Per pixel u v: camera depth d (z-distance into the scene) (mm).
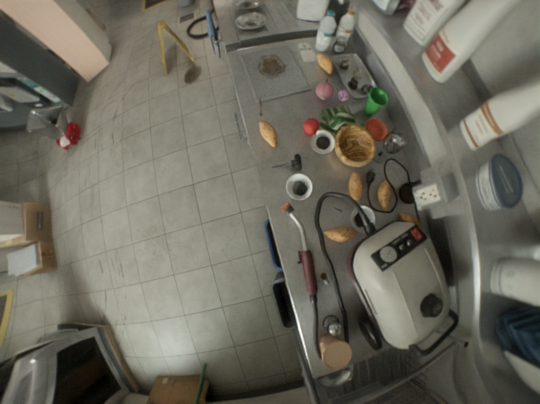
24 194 1715
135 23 2077
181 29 1979
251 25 907
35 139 1825
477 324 297
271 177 804
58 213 1685
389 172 810
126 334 1549
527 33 292
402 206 793
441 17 287
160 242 1661
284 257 767
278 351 1556
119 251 1647
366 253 592
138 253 1647
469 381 541
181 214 1691
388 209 791
